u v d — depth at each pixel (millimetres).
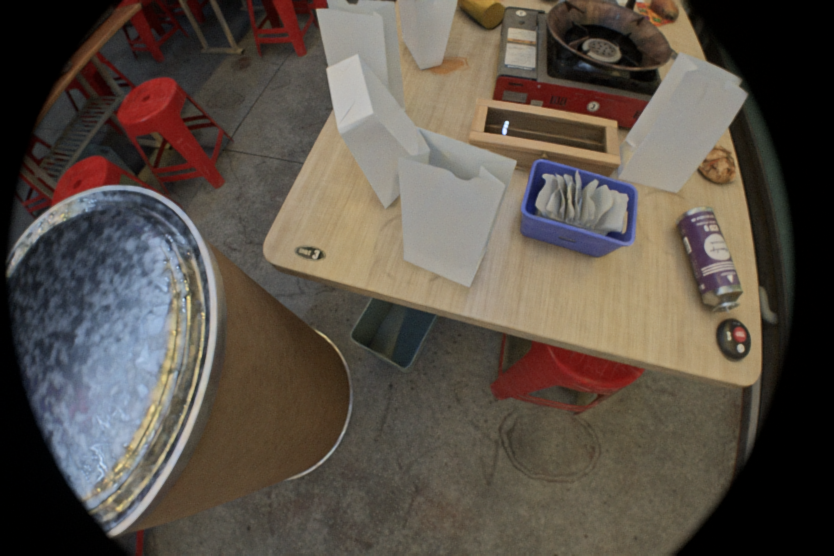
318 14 550
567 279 578
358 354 1297
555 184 571
